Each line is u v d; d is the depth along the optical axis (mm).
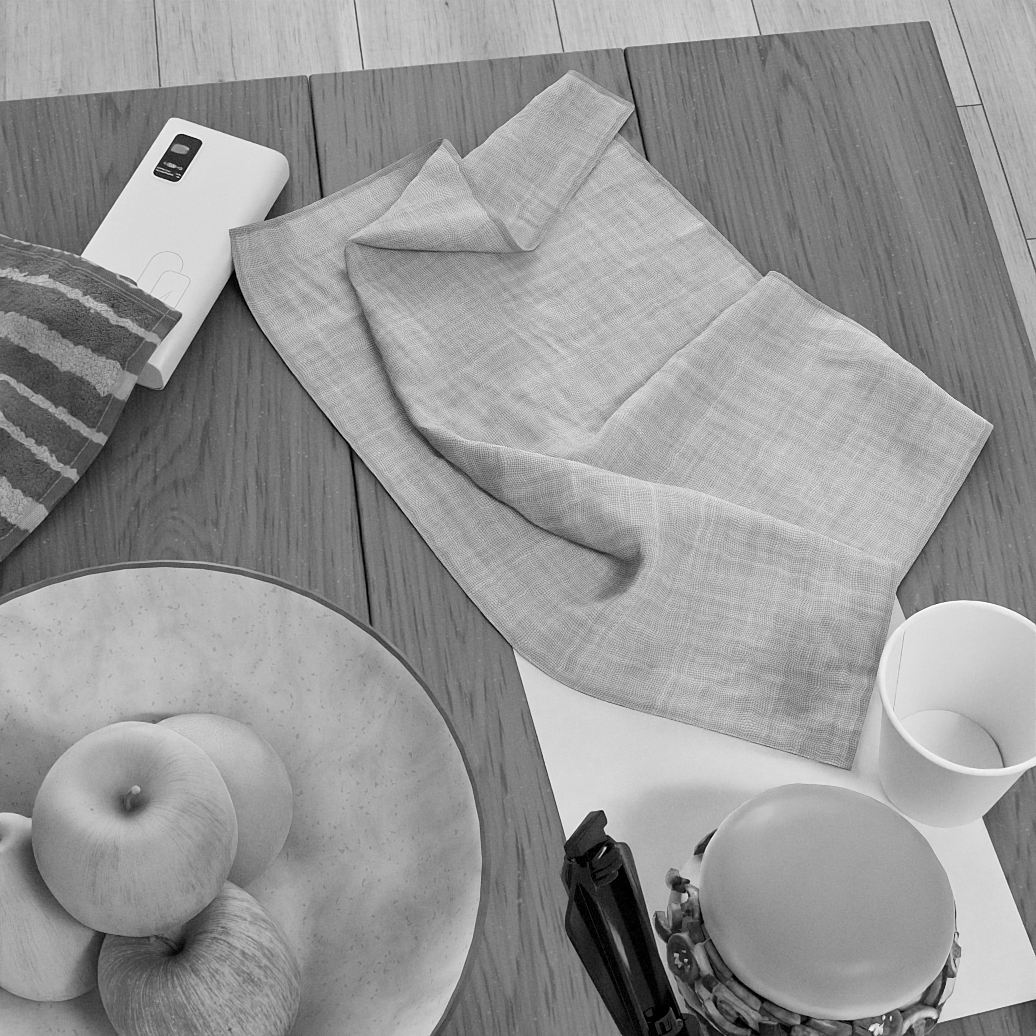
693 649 999
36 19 2189
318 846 927
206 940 833
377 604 1010
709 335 1081
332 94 1169
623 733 978
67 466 1033
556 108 1160
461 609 1010
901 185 1145
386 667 905
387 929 891
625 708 985
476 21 2200
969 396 1077
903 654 931
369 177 1138
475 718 981
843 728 980
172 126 1125
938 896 858
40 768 932
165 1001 825
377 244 1100
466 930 846
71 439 1039
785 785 887
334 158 1147
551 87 1165
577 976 921
